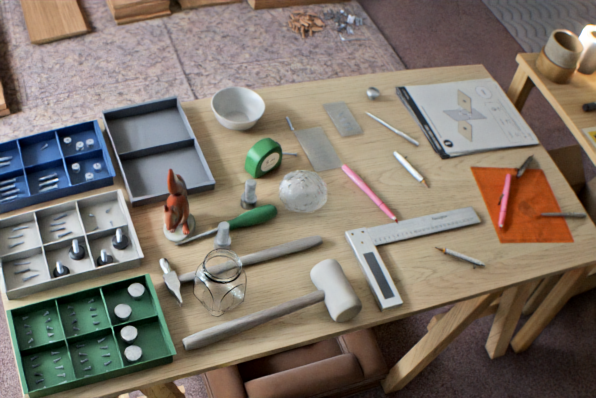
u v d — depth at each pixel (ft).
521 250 4.240
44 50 8.050
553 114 7.702
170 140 4.615
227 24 8.225
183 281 4.098
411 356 5.698
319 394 5.753
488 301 4.888
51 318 4.043
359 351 5.801
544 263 4.198
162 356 3.930
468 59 8.095
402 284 4.123
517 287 4.832
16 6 8.506
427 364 5.718
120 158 4.513
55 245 4.210
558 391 6.050
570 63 4.470
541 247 4.254
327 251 4.226
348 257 4.207
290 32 8.168
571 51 4.370
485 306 4.958
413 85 4.904
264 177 4.477
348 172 4.460
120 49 8.014
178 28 8.192
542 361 6.190
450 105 4.783
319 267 3.977
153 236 4.283
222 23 8.235
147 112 4.735
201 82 7.728
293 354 6.140
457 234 4.288
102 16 8.333
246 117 4.692
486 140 4.633
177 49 8.001
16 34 8.221
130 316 4.040
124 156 4.507
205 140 4.621
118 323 4.022
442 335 5.312
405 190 4.439
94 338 3.984
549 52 4.532
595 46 4.451
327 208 4.368
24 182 4.480
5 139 7.392
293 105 4.773
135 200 4.290
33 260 4.215
